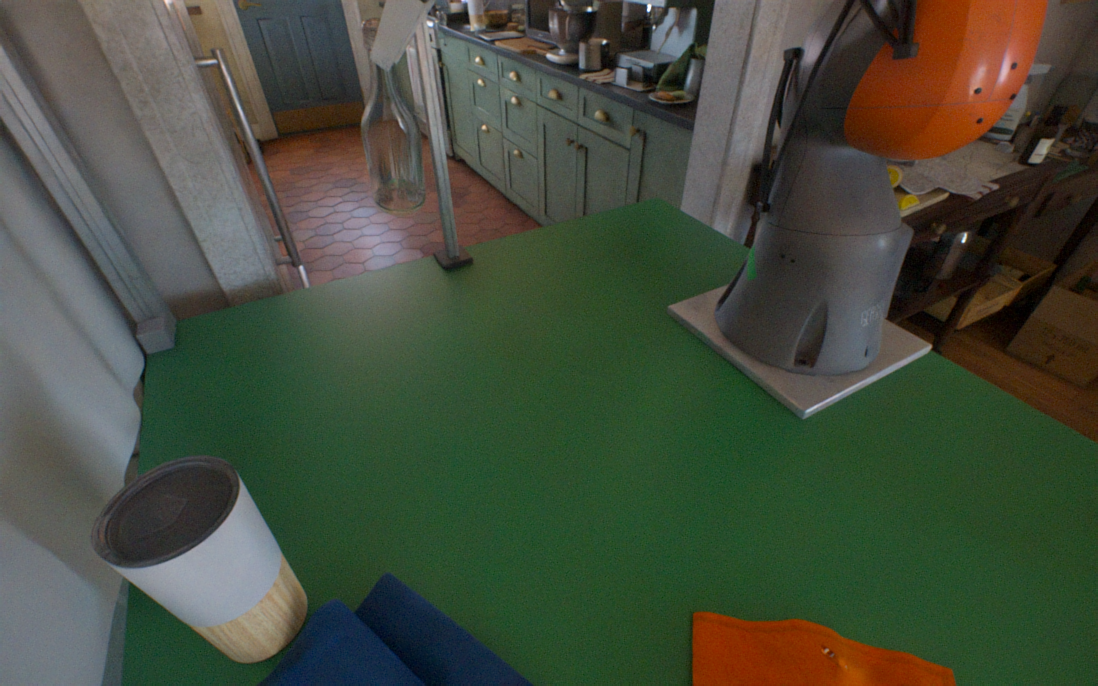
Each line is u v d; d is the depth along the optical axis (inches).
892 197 25.35
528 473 23.76
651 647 18.00
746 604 19.12
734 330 29.76
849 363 27.64
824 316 26.60
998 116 19.46
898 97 19.57
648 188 76.28
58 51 26.83
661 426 25.95
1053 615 18.76
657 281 36.57
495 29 119.04
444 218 36.35
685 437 25.39
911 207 46.39
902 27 18.37
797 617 18.75
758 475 23.61
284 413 26.79
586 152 87.86
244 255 36.34
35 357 20.04
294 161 154.94
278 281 39.09
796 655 17.02
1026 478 23.40
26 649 14.64
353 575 20.06
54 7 25.91
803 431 25.65
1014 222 61.93
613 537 21.25
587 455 24.56
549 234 42.26
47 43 26.48
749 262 29.15
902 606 19.03
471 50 116.84
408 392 27.96
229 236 35.18
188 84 29.60
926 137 19.88
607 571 20.13
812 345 27.81
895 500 22.54
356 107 178.75
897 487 23.06
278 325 32.75
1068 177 63.61
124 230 32.57
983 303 76.40
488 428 25.91
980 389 27.90
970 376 28.70
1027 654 17.76
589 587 19.64
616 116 77.61
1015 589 19.50
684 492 22.92
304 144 167.24
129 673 17.46
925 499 22.57
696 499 22.64
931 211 47.53
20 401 17.96
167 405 27.29
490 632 18.41
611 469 23.91
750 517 21.93
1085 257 84.61
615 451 24.73
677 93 67.94
